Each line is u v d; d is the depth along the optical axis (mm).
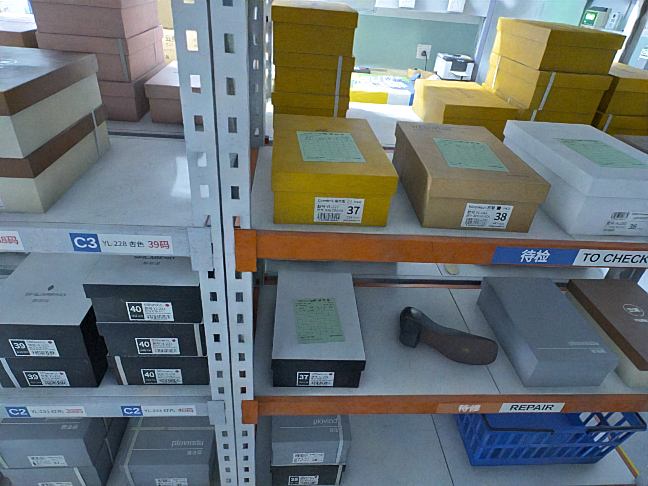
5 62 677
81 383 869
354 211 685
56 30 936
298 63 1004
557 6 3646
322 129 820
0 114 558
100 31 943
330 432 1053
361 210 685
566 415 1405
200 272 683
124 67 983
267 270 1268
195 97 533
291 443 1027
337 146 744
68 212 665
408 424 1336
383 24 2758
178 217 679
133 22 998
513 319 1026
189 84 524
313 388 922
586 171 697
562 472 1243
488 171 702
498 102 1140
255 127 978
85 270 904
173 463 1050
